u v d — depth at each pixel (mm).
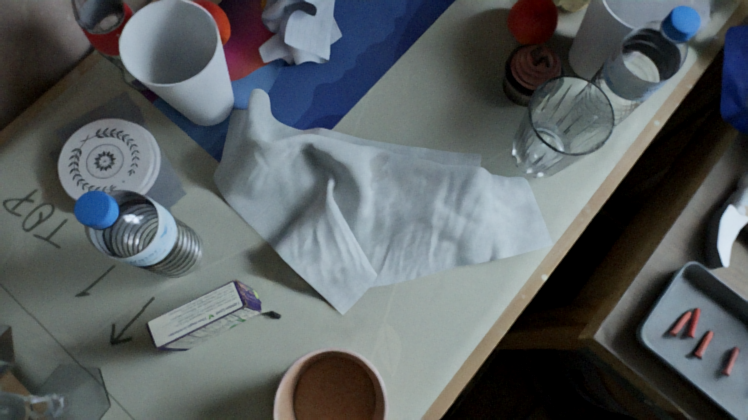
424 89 585
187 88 460
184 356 502
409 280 526
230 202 542
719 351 510
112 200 365
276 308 516
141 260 417
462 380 501
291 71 587
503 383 1263
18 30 522
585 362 1078
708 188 559
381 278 525
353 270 517
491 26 609
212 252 530
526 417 1245
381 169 551
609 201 1200
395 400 495
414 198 533
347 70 589
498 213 536
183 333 438
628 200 1273
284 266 528
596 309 596
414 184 538
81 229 534
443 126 573
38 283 519
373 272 521
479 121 576
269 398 493
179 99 480
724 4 624
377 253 532
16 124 565
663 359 489
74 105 572
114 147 540
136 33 476
